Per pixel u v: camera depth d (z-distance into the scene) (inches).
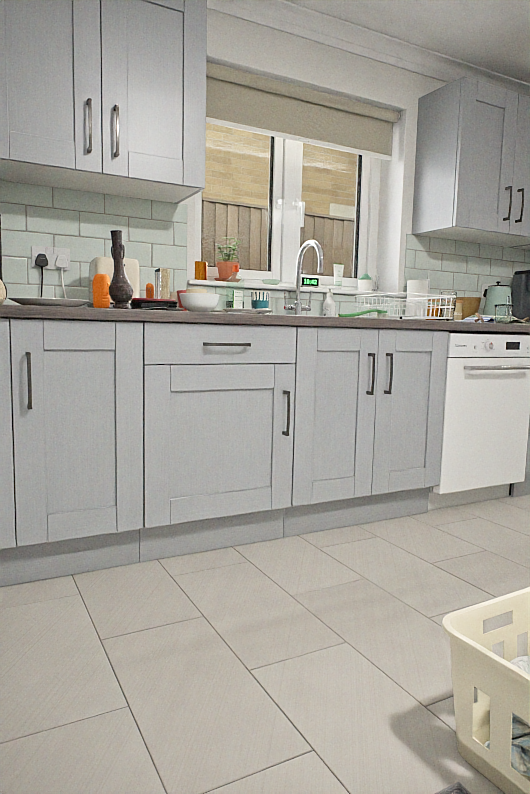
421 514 105.47
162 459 77.91
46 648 58.86
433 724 48.76
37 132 76.01
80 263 91.80
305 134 111.82
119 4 78.64
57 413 71.09
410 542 91.21
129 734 46.71
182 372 77.85
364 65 113.11
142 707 50.06
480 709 48.08
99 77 78.49
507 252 137.92
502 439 110.21
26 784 41.38
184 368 77.92
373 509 100.11
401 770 43.54
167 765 43.48
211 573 77.86
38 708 49.62
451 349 100.83
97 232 92.43
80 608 67.37
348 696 52.24
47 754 44.32
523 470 114.26
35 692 51.77
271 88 105.73
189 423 79.63
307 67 107.23
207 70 99.49
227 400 82.00
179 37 83.42
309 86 109.42
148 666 56.14
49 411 70.61
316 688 53.30
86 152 78.81
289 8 101.68
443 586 75.59
